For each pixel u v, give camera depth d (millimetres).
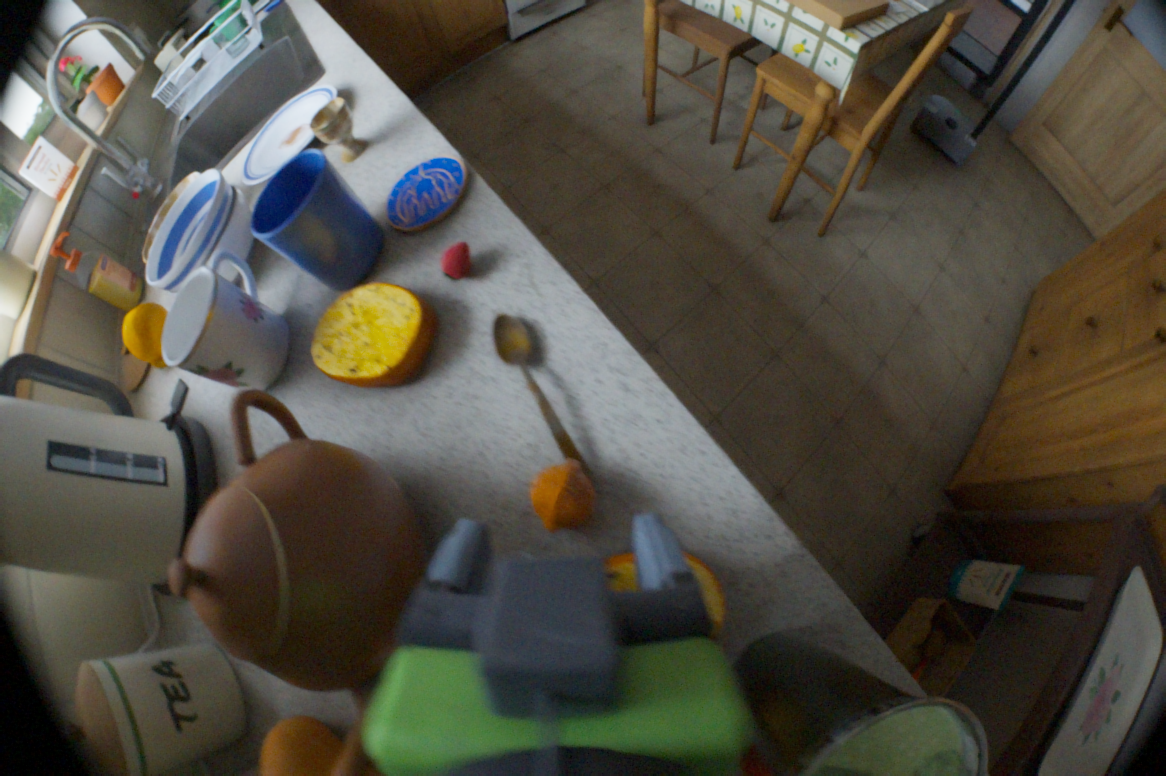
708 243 1317
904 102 933
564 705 65
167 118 606
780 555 205
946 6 762
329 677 125
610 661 64
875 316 1182
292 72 641
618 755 55
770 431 1100
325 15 559
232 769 153
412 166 331
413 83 1694
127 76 493
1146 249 469
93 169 327
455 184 306
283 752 128
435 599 101
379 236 294
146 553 163
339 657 126
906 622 737
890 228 1291
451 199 300
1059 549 573
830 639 184
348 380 241
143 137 516
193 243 230
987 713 508
